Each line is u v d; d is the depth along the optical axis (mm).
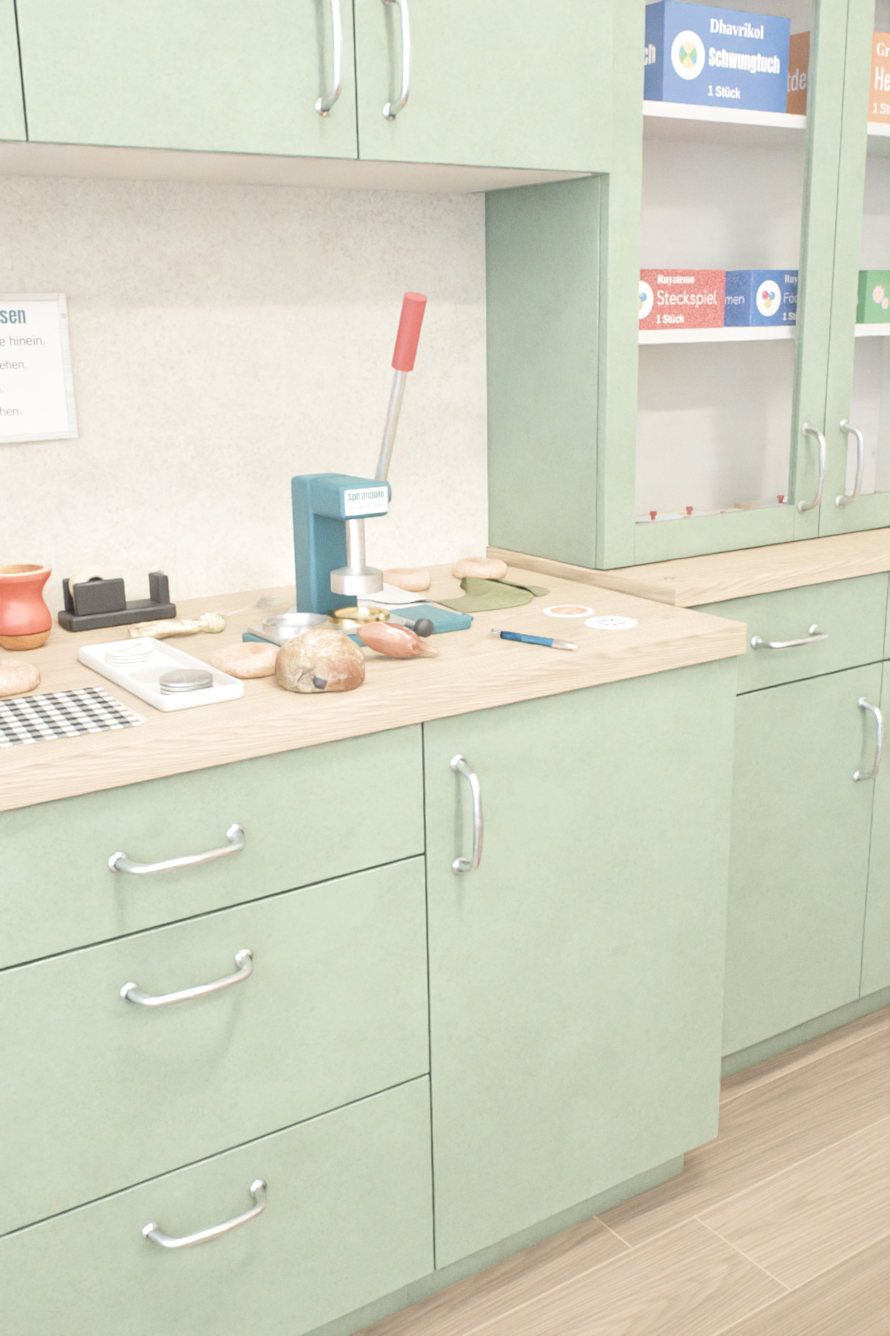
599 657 1618
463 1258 1820
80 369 1805
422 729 1512
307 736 1410
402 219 2029
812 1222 1931
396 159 1639
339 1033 1531
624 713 1678
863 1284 1807
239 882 1414
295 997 1486
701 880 1825
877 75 2182
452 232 2083
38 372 1766
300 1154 1536
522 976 1674
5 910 1275
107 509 1866
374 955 1536
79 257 1773
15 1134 1330
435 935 1581
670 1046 1861
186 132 1487
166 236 1832
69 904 1311
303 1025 1500
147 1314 1464
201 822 1374
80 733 1328
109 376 1829
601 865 1711
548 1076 1737
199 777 1362
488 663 1575
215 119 1502
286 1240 1551
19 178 1710
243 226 1891
